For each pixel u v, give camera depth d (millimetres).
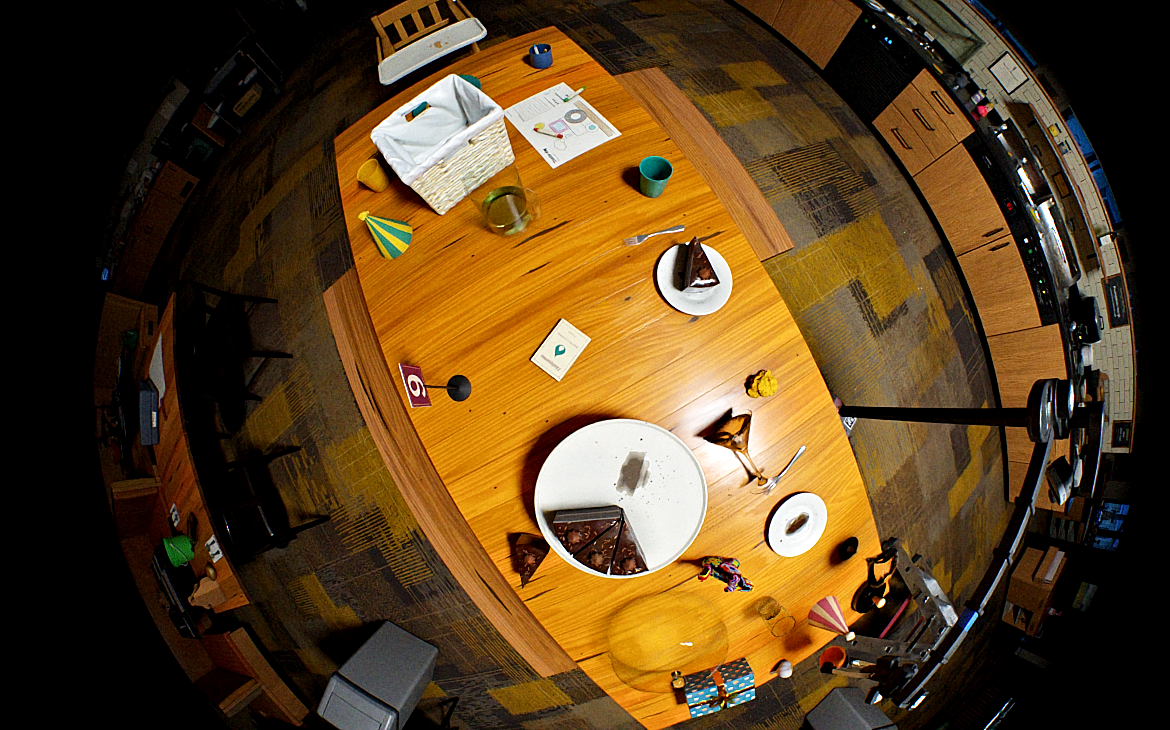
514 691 1382
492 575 1011
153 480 849
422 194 664
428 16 1676
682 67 1652
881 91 1293
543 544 707
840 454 778
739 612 744
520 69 828
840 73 1476
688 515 654
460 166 677
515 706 1371
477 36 807
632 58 1647
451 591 1423
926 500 1521
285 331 1475
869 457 1526
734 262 799
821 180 1621
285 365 1463
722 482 765
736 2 1631
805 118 1657
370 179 707
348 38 1663
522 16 1672
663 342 781
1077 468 644
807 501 754
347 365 1039
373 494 1442
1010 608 1283
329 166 1549
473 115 704
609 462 656
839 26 1131
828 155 1640
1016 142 694
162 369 701
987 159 858
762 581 751
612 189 802
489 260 783
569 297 782
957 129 944
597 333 779
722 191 1116
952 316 1606
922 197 1610
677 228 797
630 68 1638
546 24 1665
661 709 713
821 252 1587
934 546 1502
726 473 767
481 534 741
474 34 822
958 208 1301
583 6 1693
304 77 1620
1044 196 654
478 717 1348
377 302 768
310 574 1379
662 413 772
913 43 797
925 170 1399
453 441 754
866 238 1607
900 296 1593
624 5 1704
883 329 1574
